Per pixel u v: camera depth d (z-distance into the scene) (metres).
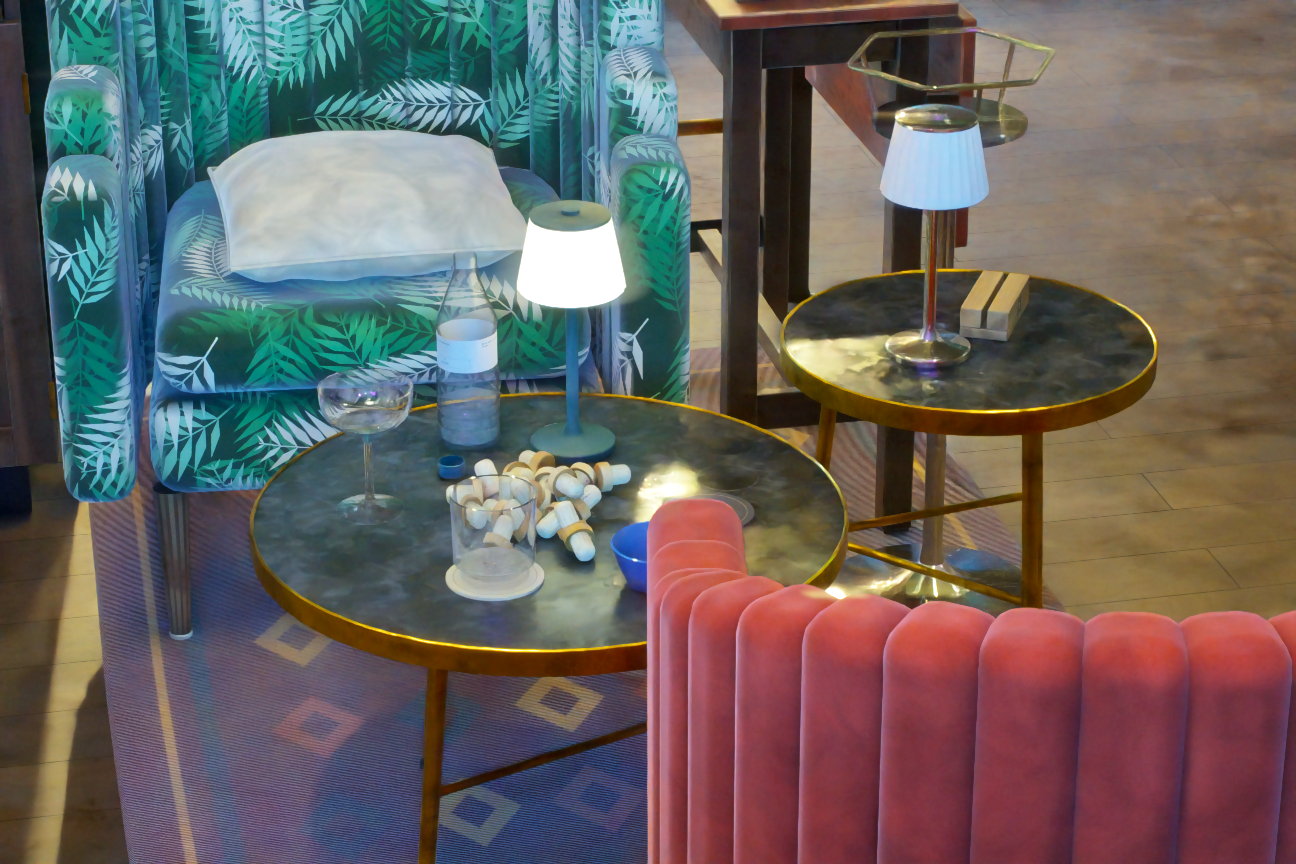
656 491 3.157
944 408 3.124
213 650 3.755
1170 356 4.604
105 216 3.509
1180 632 2.164
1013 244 5.035
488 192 3.709
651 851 2.554
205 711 3.617
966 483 4.187
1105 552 4.005
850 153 5.450
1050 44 6.042
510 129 4.017
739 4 3.730
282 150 3.771
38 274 3.927
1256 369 4.558
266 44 3.990
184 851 3.337
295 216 3.634
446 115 4.054
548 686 3.671
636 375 3.656
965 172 3.129
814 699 2.237
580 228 3.112
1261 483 4.197
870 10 3.723
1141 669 2.129
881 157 4.154
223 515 4.100
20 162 3.864
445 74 4.031
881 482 4.022
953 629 2.178
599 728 3.580
